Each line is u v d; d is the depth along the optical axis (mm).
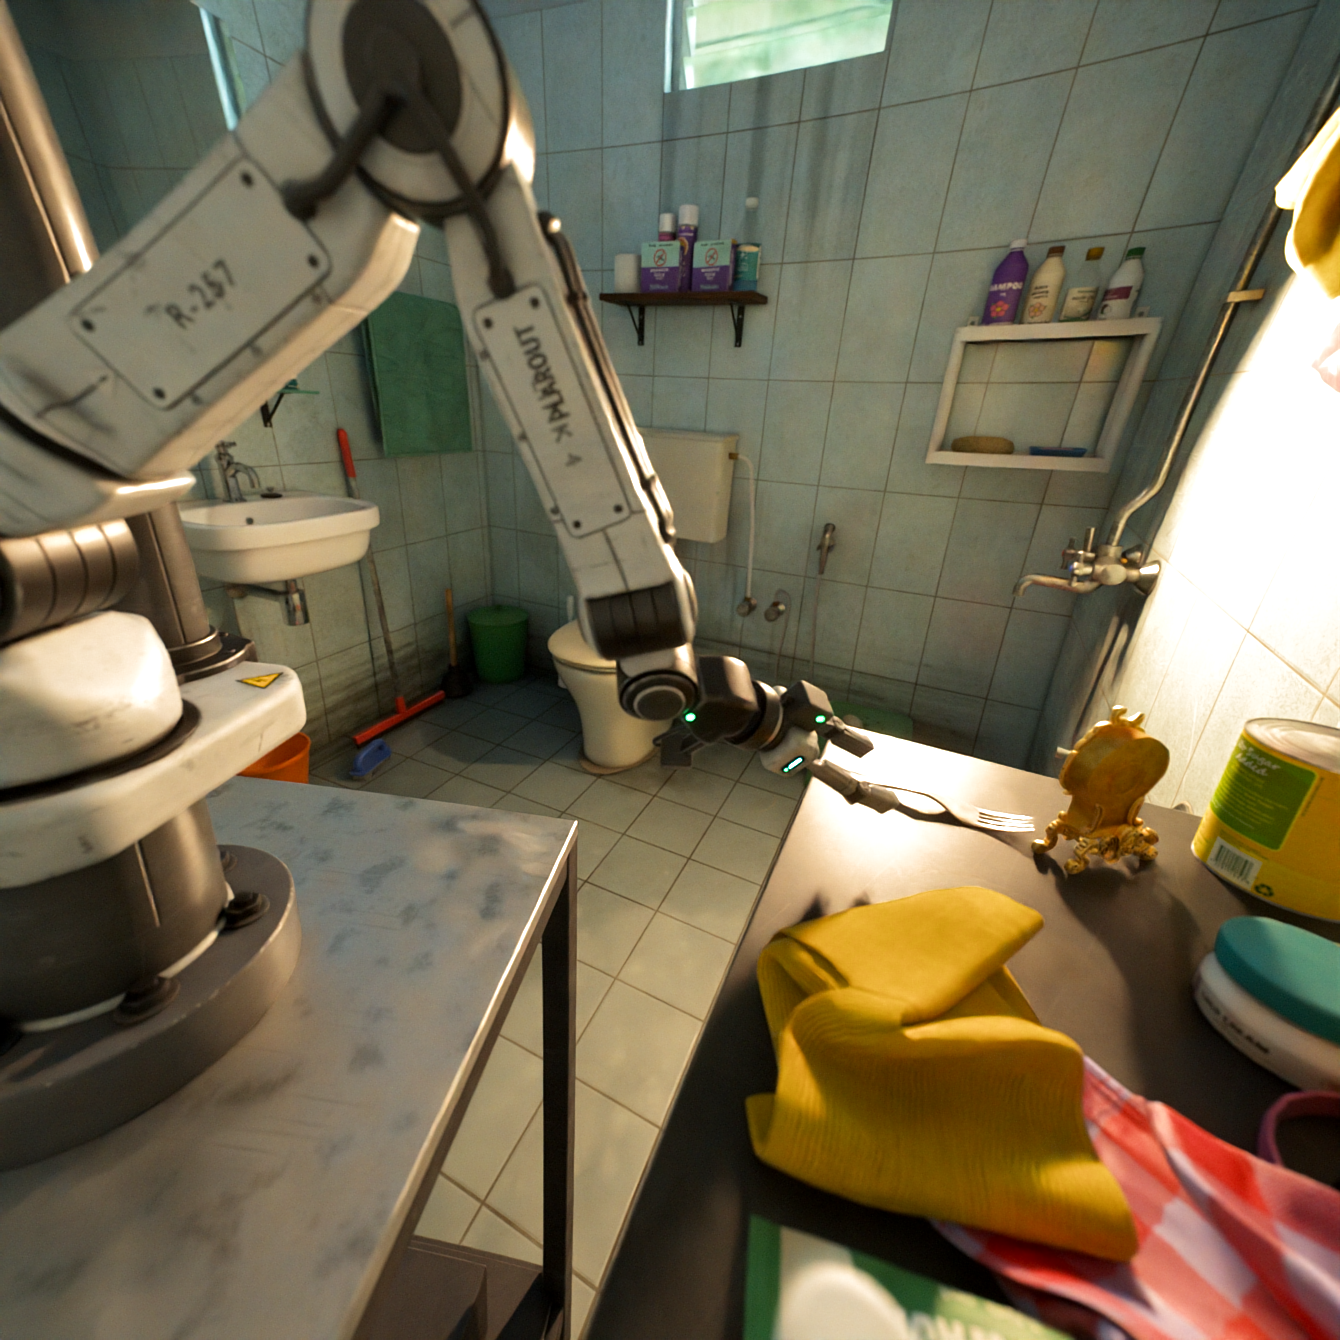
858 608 2070
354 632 2136
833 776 432
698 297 1853
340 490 1990
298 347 282
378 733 2166
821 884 429
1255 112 1442
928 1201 262
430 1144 359
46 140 358
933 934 357
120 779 338
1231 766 462
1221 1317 254
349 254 257
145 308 264
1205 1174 262
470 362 2377
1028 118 1569
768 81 1757
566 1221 763
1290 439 868
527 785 1953
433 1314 714
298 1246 321
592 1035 1234
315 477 1910
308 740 1800
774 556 2137
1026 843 483
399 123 231
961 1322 225
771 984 345
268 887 454
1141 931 415
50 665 324
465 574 2563
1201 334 1361
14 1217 339
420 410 2073
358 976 443
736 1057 320
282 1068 390
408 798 621
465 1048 399
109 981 373
